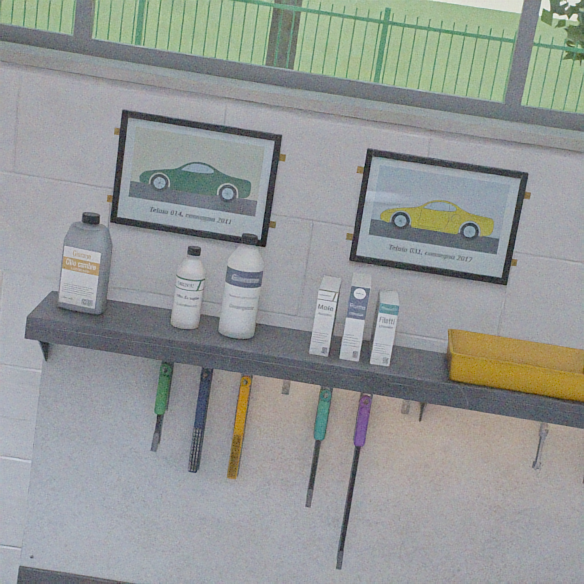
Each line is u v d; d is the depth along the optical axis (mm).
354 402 3395
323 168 3344
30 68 3337
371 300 3421
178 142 3344
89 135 3365
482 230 3345
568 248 3351
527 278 3377
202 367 3400
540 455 3365
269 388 3402
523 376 3136
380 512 3465
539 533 3447
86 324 3172
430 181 3324
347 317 3171
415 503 3452
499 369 3136
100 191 3399
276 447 3440
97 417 3454
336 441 3425
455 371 3146
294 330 3364
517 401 3135
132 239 3425
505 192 3318
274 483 3466
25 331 3178
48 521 3537
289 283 3424
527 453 3396
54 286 3471
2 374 3542
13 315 3499
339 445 3427
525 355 3325
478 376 3145
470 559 3479
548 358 3322
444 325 3424
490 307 3403
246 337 3235
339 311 3434
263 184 3356
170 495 3495
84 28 3436
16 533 3653
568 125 3410
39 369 3534
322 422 3372
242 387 3375
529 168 3308
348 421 3409
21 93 3351
